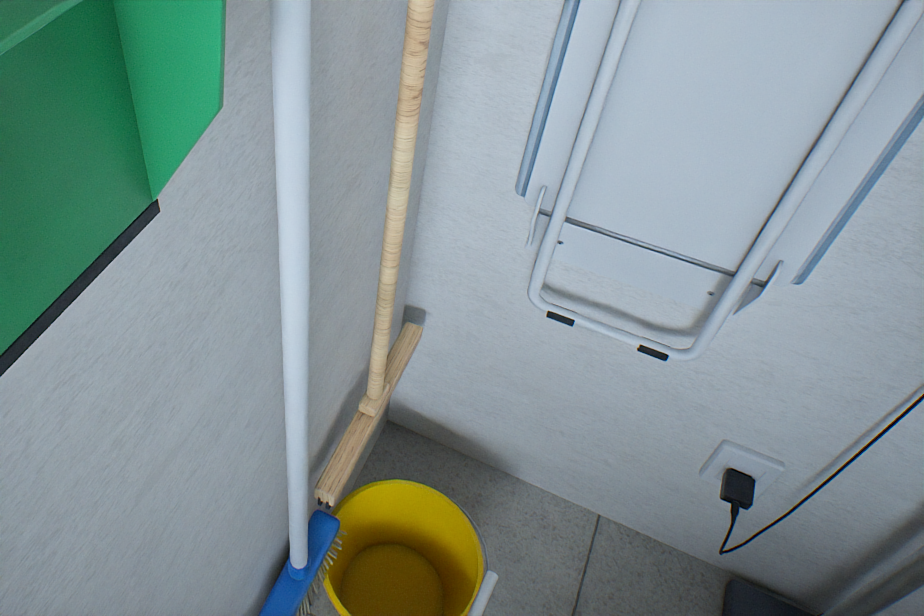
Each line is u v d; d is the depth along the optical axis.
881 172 0.774
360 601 1.340
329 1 0.592
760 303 0.979
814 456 1.105
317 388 0.975
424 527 1.353
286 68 0.465
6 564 0.450
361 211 0.877
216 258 0.567
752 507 1.240
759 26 0.727
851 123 0.729
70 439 0.466
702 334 0.979
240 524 0.870
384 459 1.536
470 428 1.476
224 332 0.630
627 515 1.418
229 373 0.673
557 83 0.866
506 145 1.006
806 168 0.776
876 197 0.822
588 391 1.245
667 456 1.257
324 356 0.951
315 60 0.607
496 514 1.457
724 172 0.840
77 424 0.468
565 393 1.275
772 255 0.878
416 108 0.749
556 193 0.965
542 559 1.397
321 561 1.092
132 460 0.556
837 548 1.208
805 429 1.080
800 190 0.791
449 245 1.177
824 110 0.748
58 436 0.453
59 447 0.458
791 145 0.786
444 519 1.305
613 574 1.379
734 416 1.128
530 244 1.087
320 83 0.633
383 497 1.326
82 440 0.480
